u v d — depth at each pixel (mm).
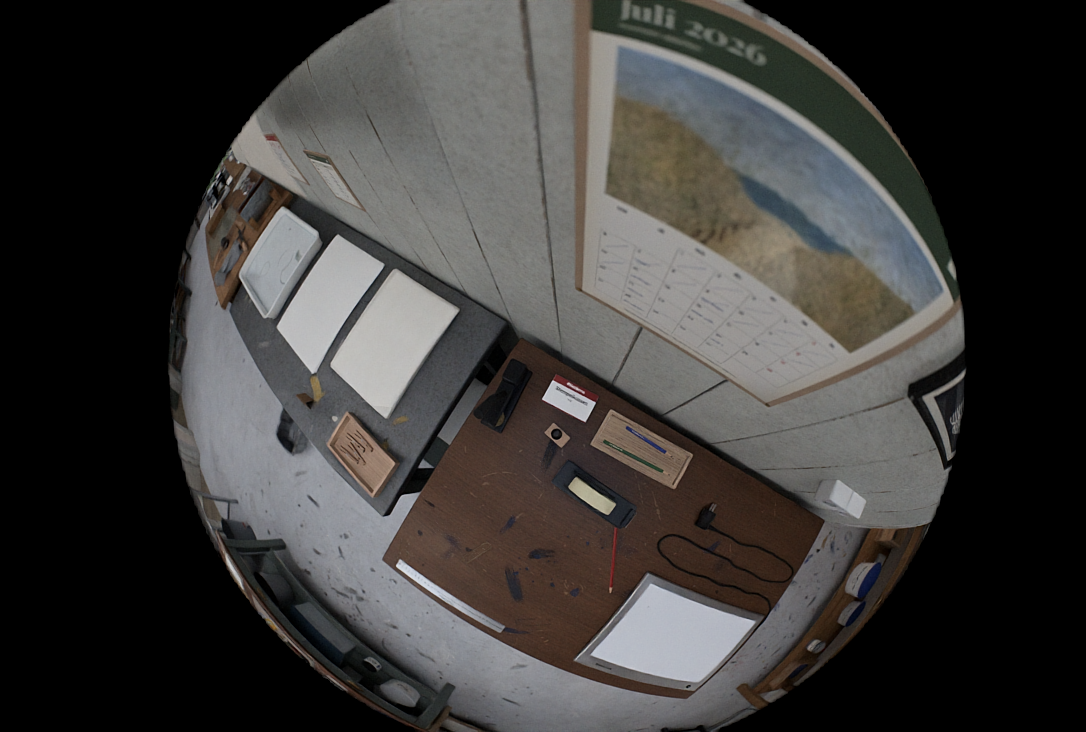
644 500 785
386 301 907
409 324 887
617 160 242
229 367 1787
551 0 117
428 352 875
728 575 721
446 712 1069
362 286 935
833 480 525
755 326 323
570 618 707
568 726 1143
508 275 622
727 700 1119
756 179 182
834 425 374
